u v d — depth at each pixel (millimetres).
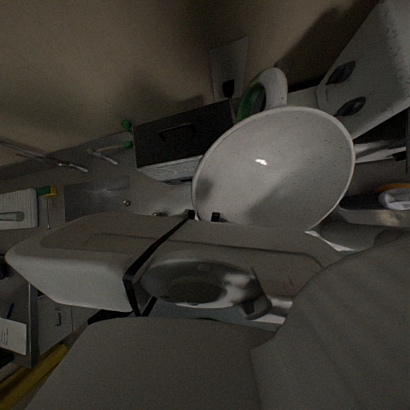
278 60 280
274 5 204
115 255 51
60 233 69
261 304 60
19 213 688
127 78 292
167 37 231
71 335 1135
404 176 344
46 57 245
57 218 661
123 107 365
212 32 229
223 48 250
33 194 692
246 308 68
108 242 74
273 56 272
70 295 59
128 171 565
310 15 218
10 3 184
